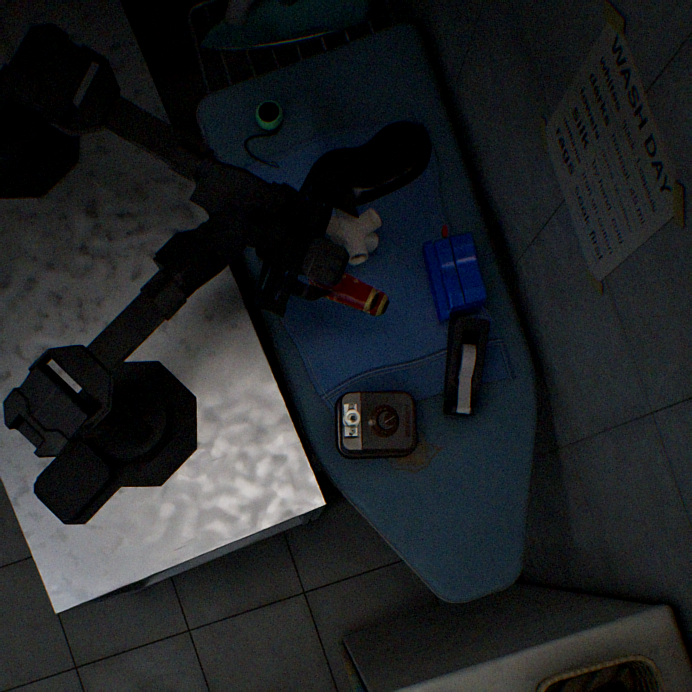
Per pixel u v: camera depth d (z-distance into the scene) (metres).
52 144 1.646
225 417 1.646
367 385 1.644
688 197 0.992
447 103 1.688
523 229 1.517
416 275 1.638
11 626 2.551
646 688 1.359
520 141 1.405
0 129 1.562
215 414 1.647
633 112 1.043
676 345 1.130
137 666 2.527
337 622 2.488
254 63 2.496
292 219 1.317
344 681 2.488
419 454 1.640
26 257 1.670
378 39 1.642
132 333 1.224
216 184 1.319
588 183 1.217
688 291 1.058
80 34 1.661
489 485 1.633
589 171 1.202
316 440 1.654
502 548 1.632
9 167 1.636
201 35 2.505
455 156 1.634
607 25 1.036
